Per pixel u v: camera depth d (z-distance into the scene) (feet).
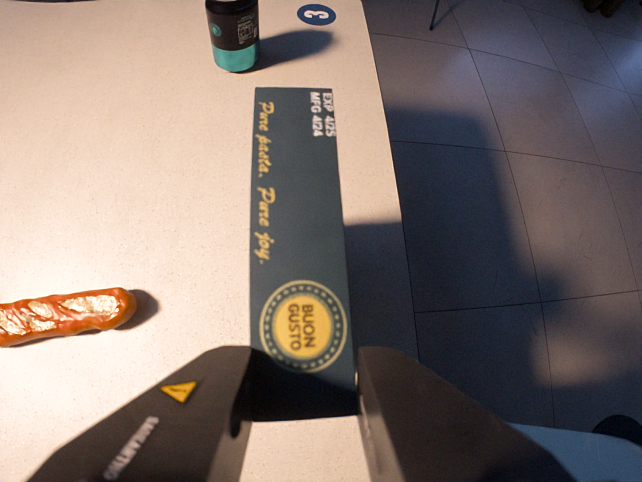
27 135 1.045
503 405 3.326
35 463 0.740
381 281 1.049
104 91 1.144
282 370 0.350
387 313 1.021
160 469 0.170
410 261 3.699
